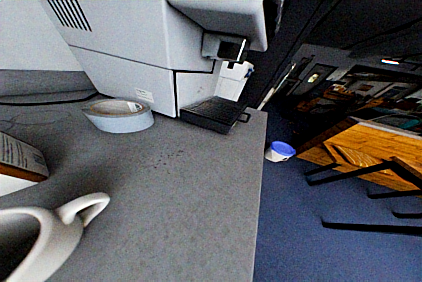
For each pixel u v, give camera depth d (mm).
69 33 199
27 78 247
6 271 69
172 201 125
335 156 1080
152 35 151
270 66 841
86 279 76
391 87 9029
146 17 139
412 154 1059
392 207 1169
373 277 687
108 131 200
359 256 763
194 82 248
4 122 177
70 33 199
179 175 154
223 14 120
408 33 2817
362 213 1045
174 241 99
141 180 139
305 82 6273
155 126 243
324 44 4743
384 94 9566
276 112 3455
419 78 5200
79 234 76
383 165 767
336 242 809
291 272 642
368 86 9564
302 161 1561
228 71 700
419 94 4971
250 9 105
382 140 1074
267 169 1305
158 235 100
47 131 177
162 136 219
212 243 102
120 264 83
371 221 994
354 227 725
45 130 178
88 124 209
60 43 268
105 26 166
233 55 202
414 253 841
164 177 148
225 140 247
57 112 222
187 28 166
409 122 1665
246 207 134
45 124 189
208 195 138
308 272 654
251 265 95
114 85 259
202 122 247
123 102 234
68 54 286
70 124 200
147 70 195
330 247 777
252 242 108
